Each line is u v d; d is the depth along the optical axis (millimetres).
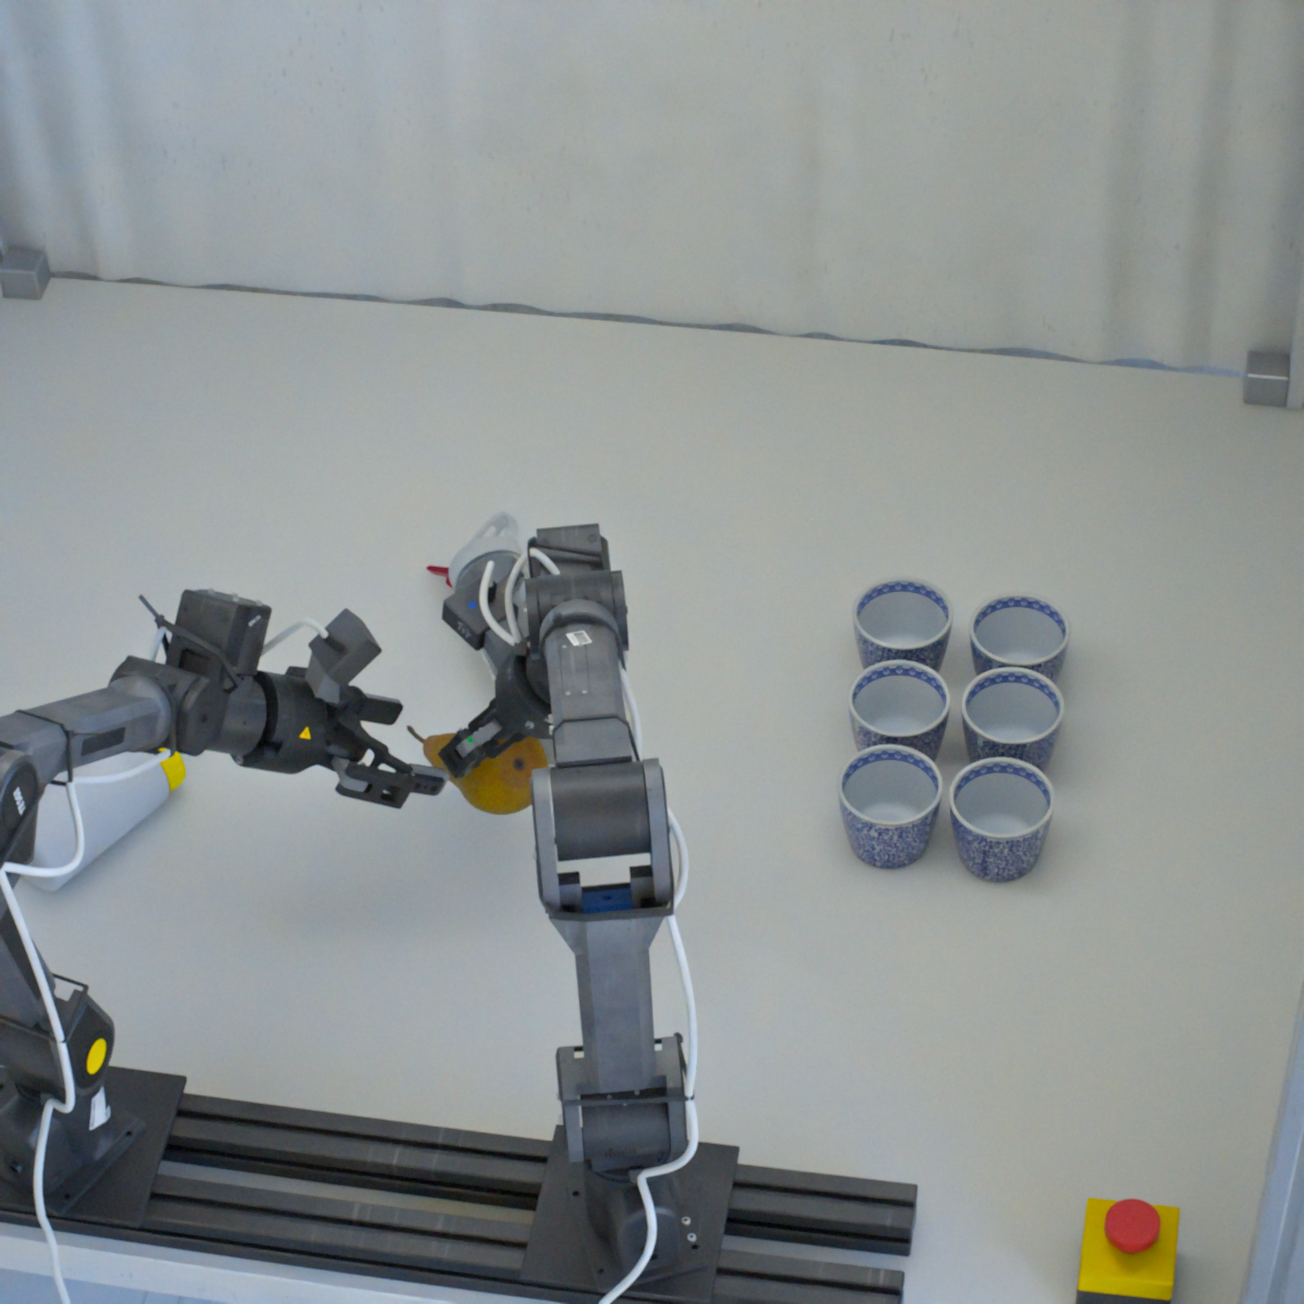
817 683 2719
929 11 2744
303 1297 2337
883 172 2881
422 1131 2364
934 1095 2417
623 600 2250
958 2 2728
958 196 2881
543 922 2551
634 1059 2127
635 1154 2205
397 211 3013
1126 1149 2374
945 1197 2352
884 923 2536
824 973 2503
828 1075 2435
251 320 3082
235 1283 2341
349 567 2839
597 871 2585
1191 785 2622
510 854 2601
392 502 2895
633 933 2025
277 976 2523
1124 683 2705
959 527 2844
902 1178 2366
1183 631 2744
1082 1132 2387
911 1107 2410
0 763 2036
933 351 3010
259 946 2544
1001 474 2889
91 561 2859
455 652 2762
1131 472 2884
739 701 2708
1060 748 2657
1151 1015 2460
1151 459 2895
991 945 2515
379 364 3028
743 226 2961
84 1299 3058
